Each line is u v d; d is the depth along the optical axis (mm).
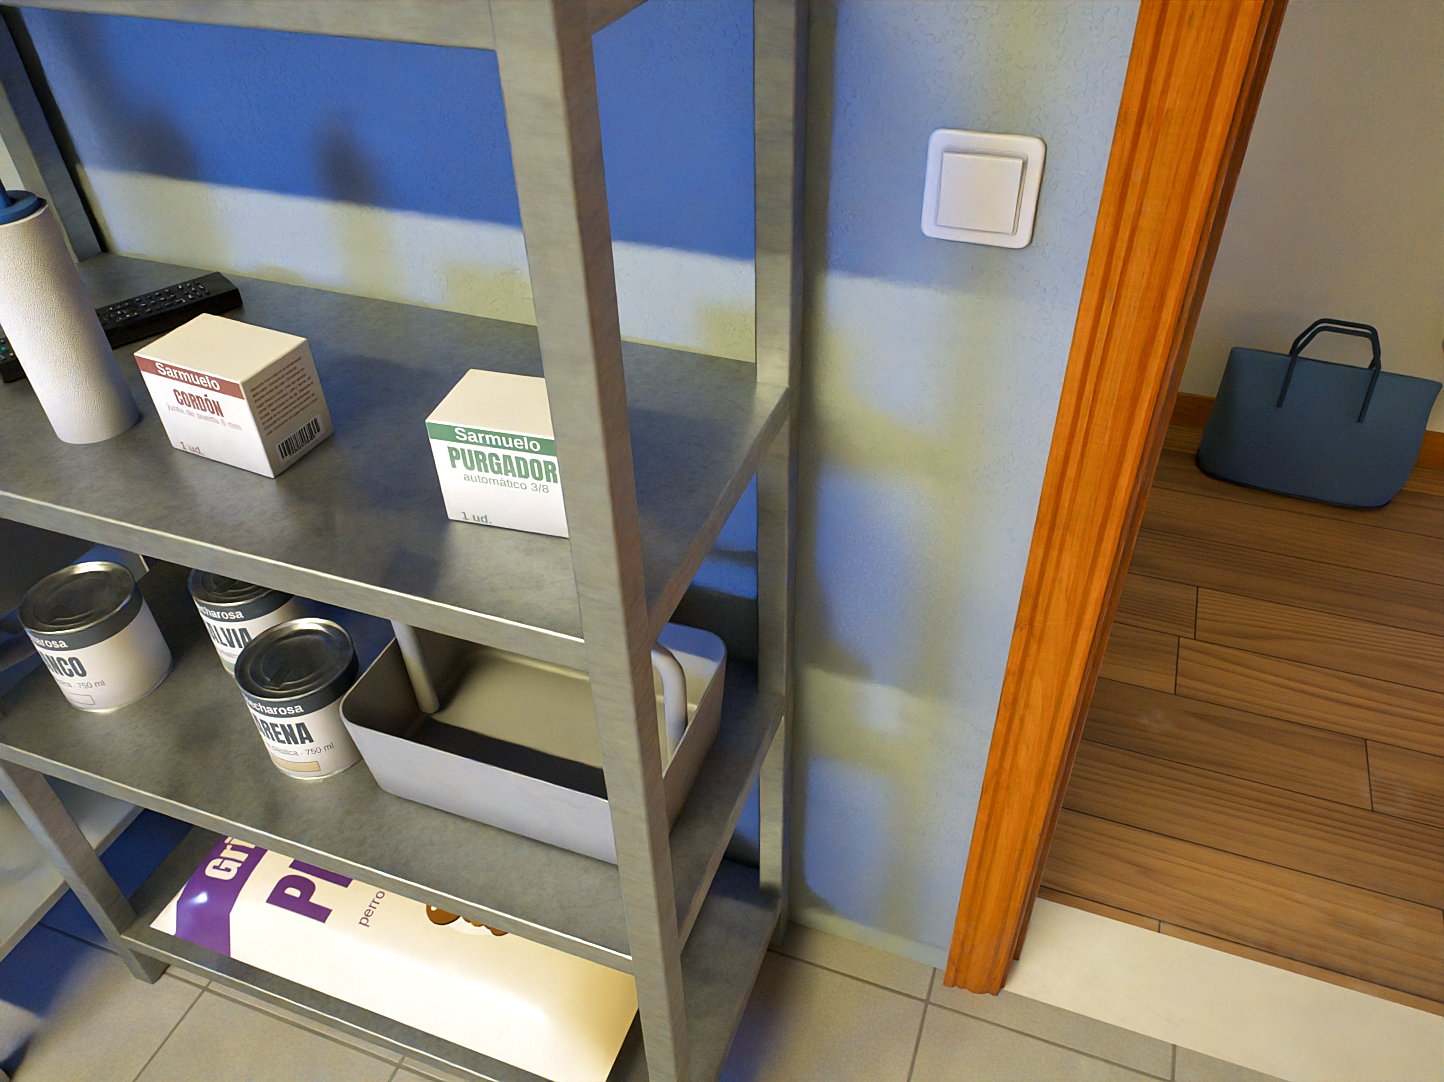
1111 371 830
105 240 1154
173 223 1104
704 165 862
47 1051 1388
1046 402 884
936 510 988
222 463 845
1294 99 1966
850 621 1112
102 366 850
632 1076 1227
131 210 1113
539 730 1119
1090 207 778
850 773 1261
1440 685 1807
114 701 1154
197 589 1134
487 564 745
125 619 1123
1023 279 828
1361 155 1983
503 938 1222
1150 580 2020
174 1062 1373
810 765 1278
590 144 492
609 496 599
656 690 1146
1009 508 959
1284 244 2120
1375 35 1867
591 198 504
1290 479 2171
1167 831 1600
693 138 852
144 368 813
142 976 1444
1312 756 1700
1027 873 1239
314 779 1083
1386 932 1471
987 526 979
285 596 1144
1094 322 808
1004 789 1157
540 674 1180
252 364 792
